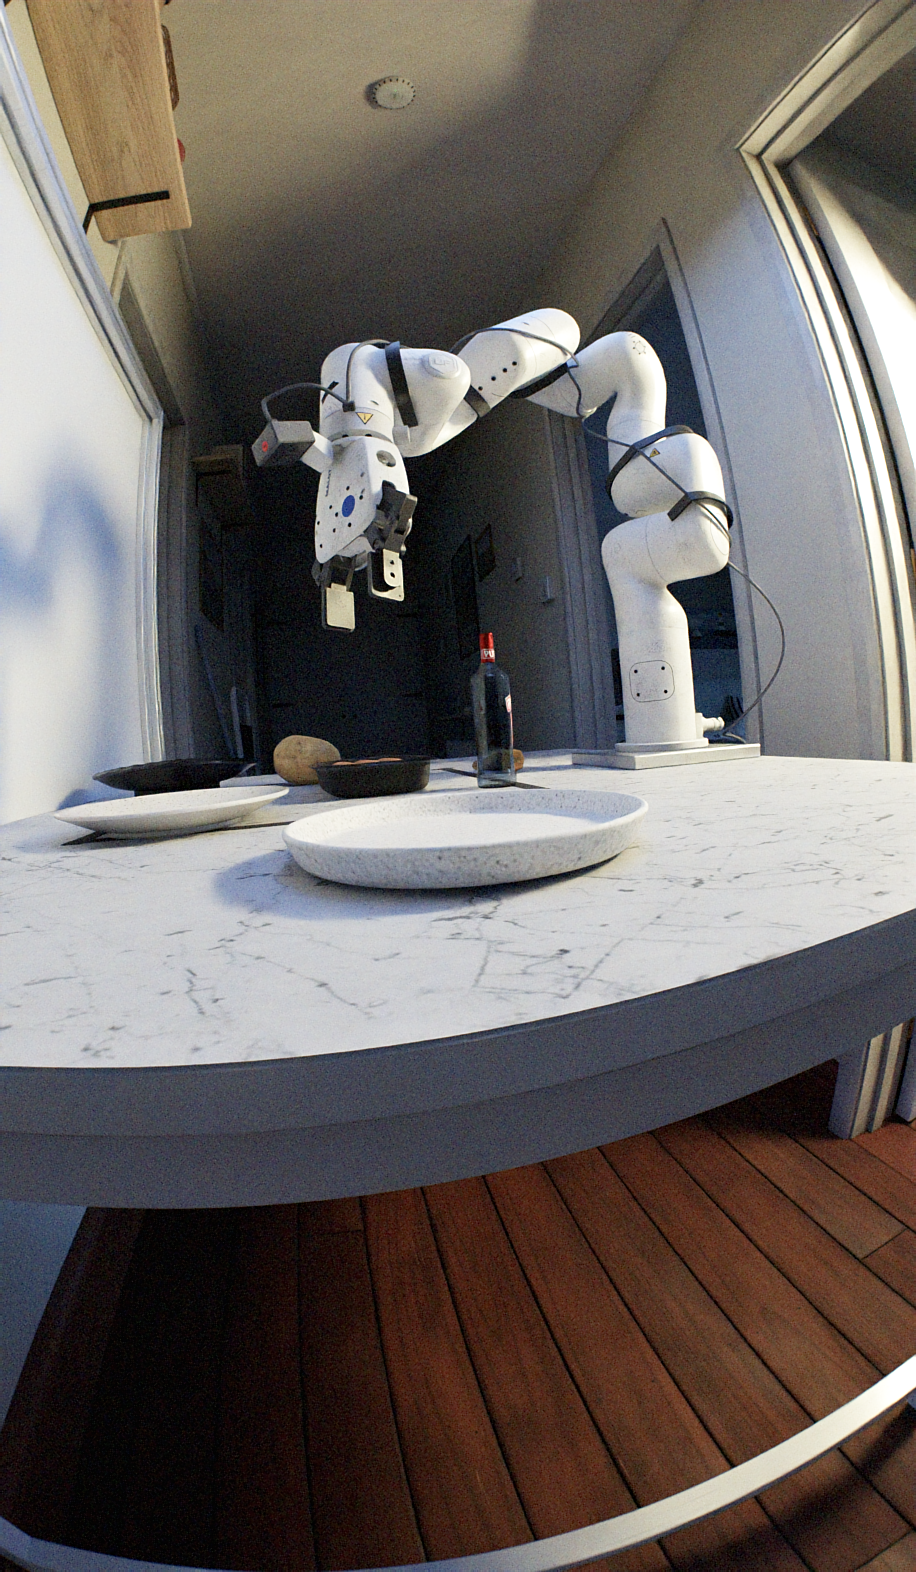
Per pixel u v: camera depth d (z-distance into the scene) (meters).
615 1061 0.119
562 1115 0.128
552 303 1.714
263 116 0.913
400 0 0.590
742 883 0.191
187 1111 0.099
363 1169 0.118
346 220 1.410
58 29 0.263
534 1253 0.733
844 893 0.164
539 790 0.361
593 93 0.907
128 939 0.175
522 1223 0.805
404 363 0.518
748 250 0.825
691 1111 0.137
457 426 0.665
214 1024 0.117
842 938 0.134
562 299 1.637
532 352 0.613
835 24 0.331
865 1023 0.151
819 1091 0.922
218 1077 0.101
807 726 0.979
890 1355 0.383
